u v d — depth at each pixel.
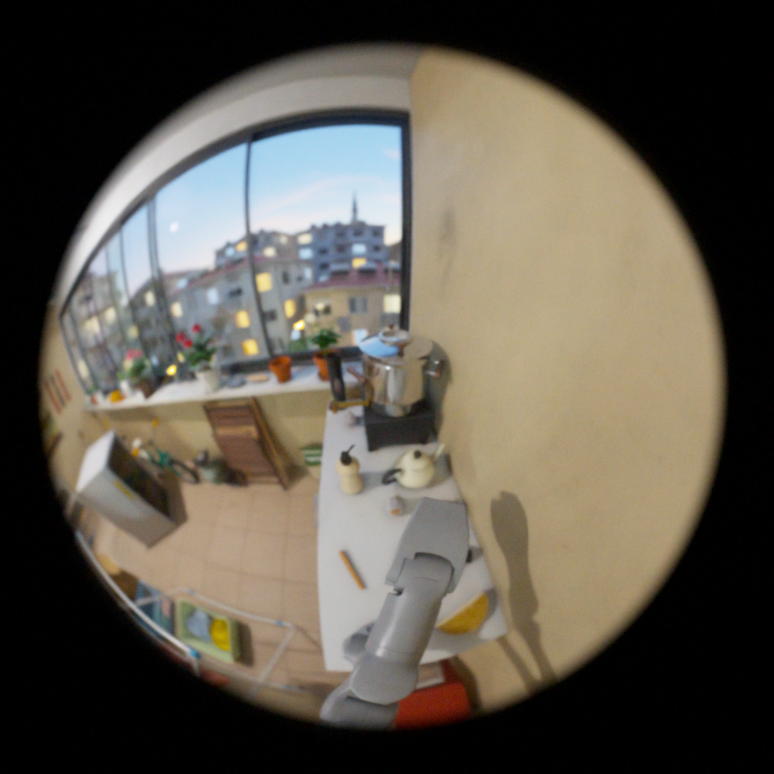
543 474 0.222
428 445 0.686
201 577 0.530
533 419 0.254
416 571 0.148
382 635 0.089
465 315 0.436
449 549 0.162
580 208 0.088
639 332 0.076
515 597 0.190
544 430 0.229
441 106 0.154
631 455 0.085
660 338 0.051
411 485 0.510
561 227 0.130
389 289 0.834
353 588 0.303
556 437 0.205
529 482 0.251
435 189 0.409
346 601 0.273
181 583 0.399
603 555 0.074
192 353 0.681
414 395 0.561
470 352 0.437
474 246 0.335
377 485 0.558
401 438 0.645
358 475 0.511
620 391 0.107
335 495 0.525
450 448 0.588
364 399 0.651
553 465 0.205
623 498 0.081
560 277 0.165
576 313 0.156
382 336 0.572
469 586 0.287
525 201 0.164
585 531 0.119
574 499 0.154
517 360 0.284
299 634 0.436
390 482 0.527
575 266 0.136
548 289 0.192
